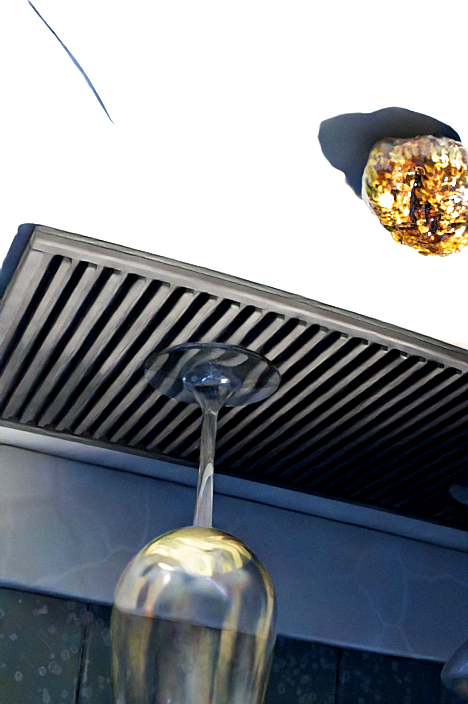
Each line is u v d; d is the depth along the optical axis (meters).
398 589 0.675
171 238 0.387
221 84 0.276
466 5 0.239
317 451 0.549
